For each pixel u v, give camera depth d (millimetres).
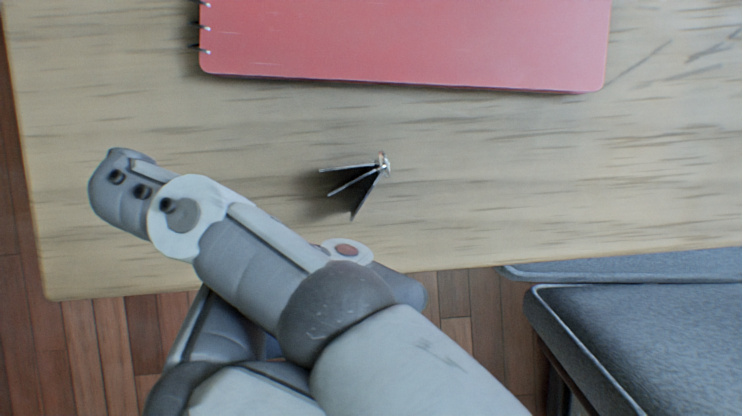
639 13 216
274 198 221
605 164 223
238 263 83
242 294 83
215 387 74
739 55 219
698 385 311
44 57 213
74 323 979
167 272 223
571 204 224
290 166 220
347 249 122
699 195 225
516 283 990
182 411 74
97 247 222
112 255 222
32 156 217
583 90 207
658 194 225
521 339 1003
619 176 223
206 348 83
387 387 68
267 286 81
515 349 1005
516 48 205
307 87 216
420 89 217
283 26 202
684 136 222
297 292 79
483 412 67
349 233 223
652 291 466
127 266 223
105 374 991
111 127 216
